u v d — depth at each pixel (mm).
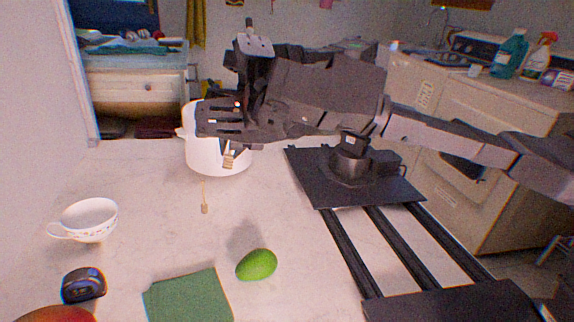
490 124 1615
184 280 662
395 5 3586
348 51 731
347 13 3511
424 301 638
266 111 308
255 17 3317
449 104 1870
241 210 901
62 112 946
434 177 2069
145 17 3105
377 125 294
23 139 736
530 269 1779
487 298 658
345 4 3412
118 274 678
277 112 301
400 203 996
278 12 3342
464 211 1846
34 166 777
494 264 1789
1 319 575
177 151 1173
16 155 706
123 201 893
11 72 703
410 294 651
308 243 806
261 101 337
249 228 837
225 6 3199
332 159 1042
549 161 279
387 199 946
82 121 1099
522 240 1828
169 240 776
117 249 738
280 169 1120
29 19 790
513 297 667
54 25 924
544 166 280
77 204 763
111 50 1674
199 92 3603
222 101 394
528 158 287
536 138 346
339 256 776
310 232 843
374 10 3562
